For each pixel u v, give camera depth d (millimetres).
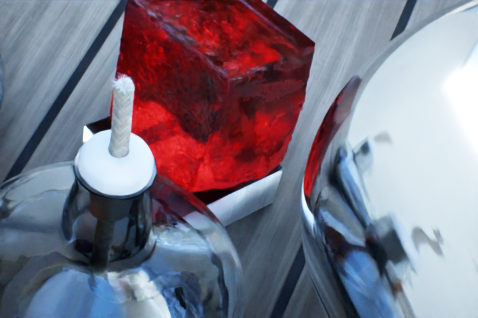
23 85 525
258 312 478
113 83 533
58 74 531
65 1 557
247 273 487
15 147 505
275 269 491
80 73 535
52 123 516
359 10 583
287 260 494
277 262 493
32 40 540
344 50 566
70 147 510
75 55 539
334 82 554
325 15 577
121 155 377
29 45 538
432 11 590
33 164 502
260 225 502
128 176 375
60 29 547
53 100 523
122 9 561
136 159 378
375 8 585
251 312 477
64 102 524
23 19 547
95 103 525
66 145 510
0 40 538
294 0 580
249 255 492
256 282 486
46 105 521
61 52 539
